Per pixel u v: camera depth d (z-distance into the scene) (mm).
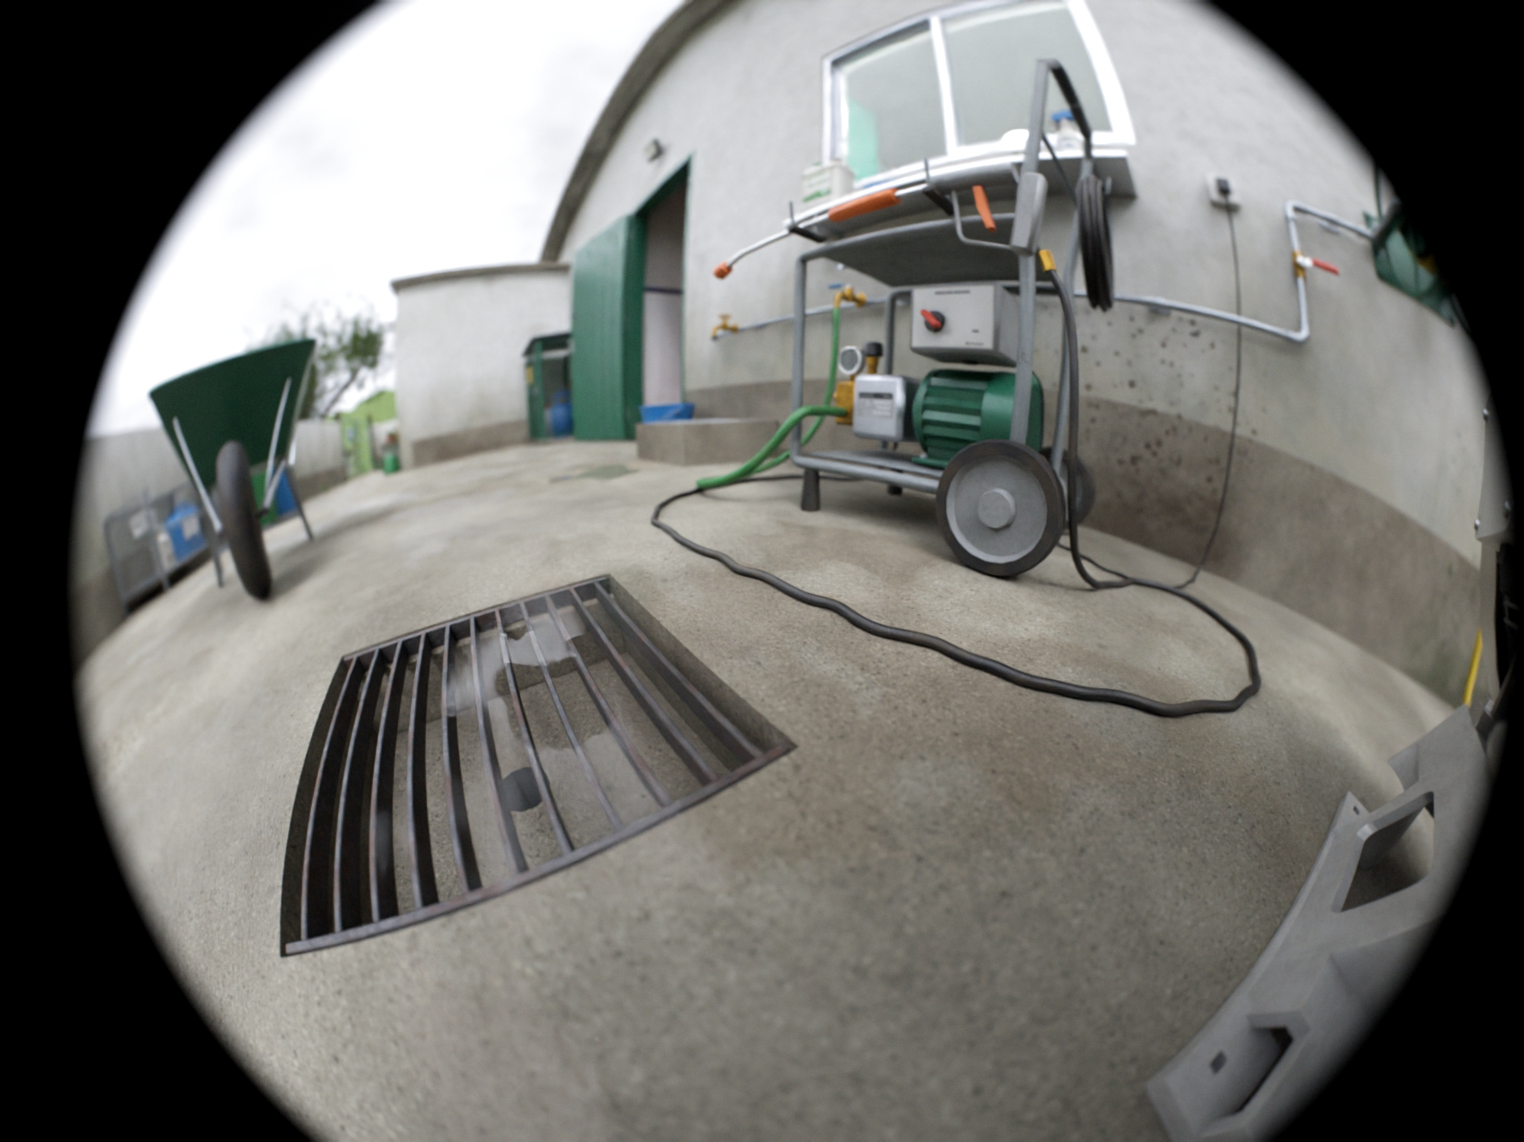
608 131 2087
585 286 2801
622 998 113
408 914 112
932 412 690
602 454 2164
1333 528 360
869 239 549
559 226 3573
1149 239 487
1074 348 372
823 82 822
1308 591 445
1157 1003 77
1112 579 584
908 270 717
